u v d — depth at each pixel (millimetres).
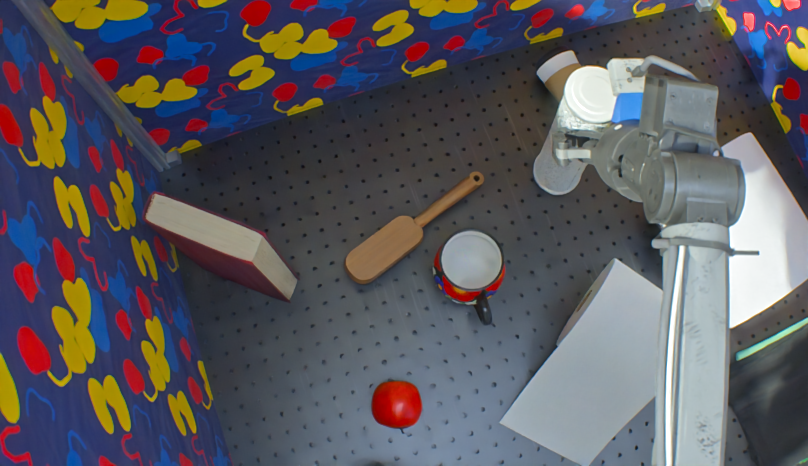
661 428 434
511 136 975
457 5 860
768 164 787
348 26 825
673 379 451
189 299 903
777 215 748
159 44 716
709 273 466
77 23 620
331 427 851
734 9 1000
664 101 522
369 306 901
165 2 654
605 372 783
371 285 909
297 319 895
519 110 988
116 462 493
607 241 927
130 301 673
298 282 911
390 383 814
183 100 844
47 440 393
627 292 773
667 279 460
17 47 520
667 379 439
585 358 788
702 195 474
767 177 769
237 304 901
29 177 498
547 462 836
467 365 876
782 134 980
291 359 879
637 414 853
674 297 454
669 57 1020
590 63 1014
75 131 641
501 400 862
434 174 958
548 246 925
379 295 905
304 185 953
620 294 770
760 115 990
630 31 1034
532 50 1020
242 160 966
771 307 903
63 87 631
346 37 847
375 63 933
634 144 597
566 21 990
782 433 820
